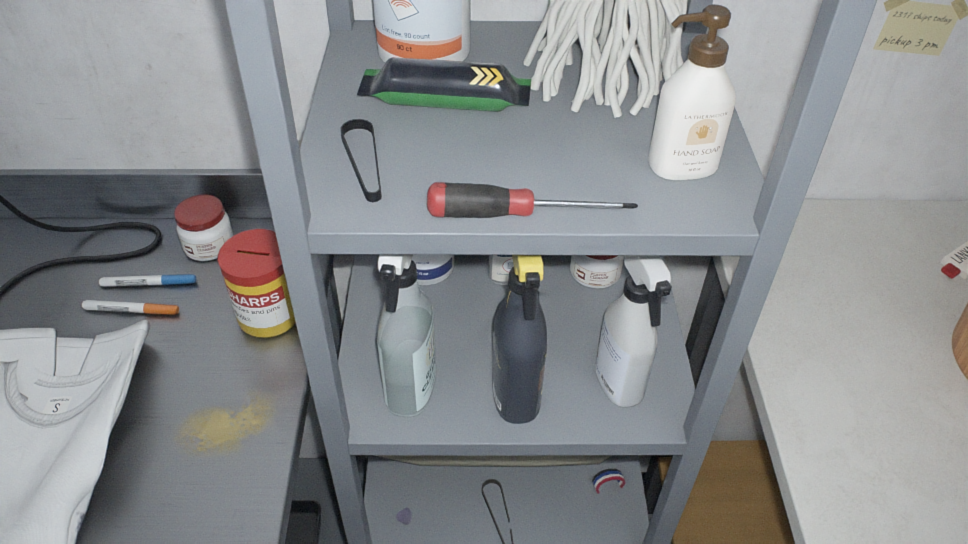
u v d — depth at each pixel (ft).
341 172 2.701
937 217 4.093
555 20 2.872
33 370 3.430
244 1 1.934
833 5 1.977
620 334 3.217
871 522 2.881
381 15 3.038
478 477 4.618
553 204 2.543
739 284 2.698
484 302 3.894
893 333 3.528
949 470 3.035
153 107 3.768
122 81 3.665
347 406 3.453
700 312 4.536
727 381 3.032
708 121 2.525
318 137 2.839
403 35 3.032
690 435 3.295
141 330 3.453
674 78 2.511
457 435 3.359
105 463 3.156
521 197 2.501
